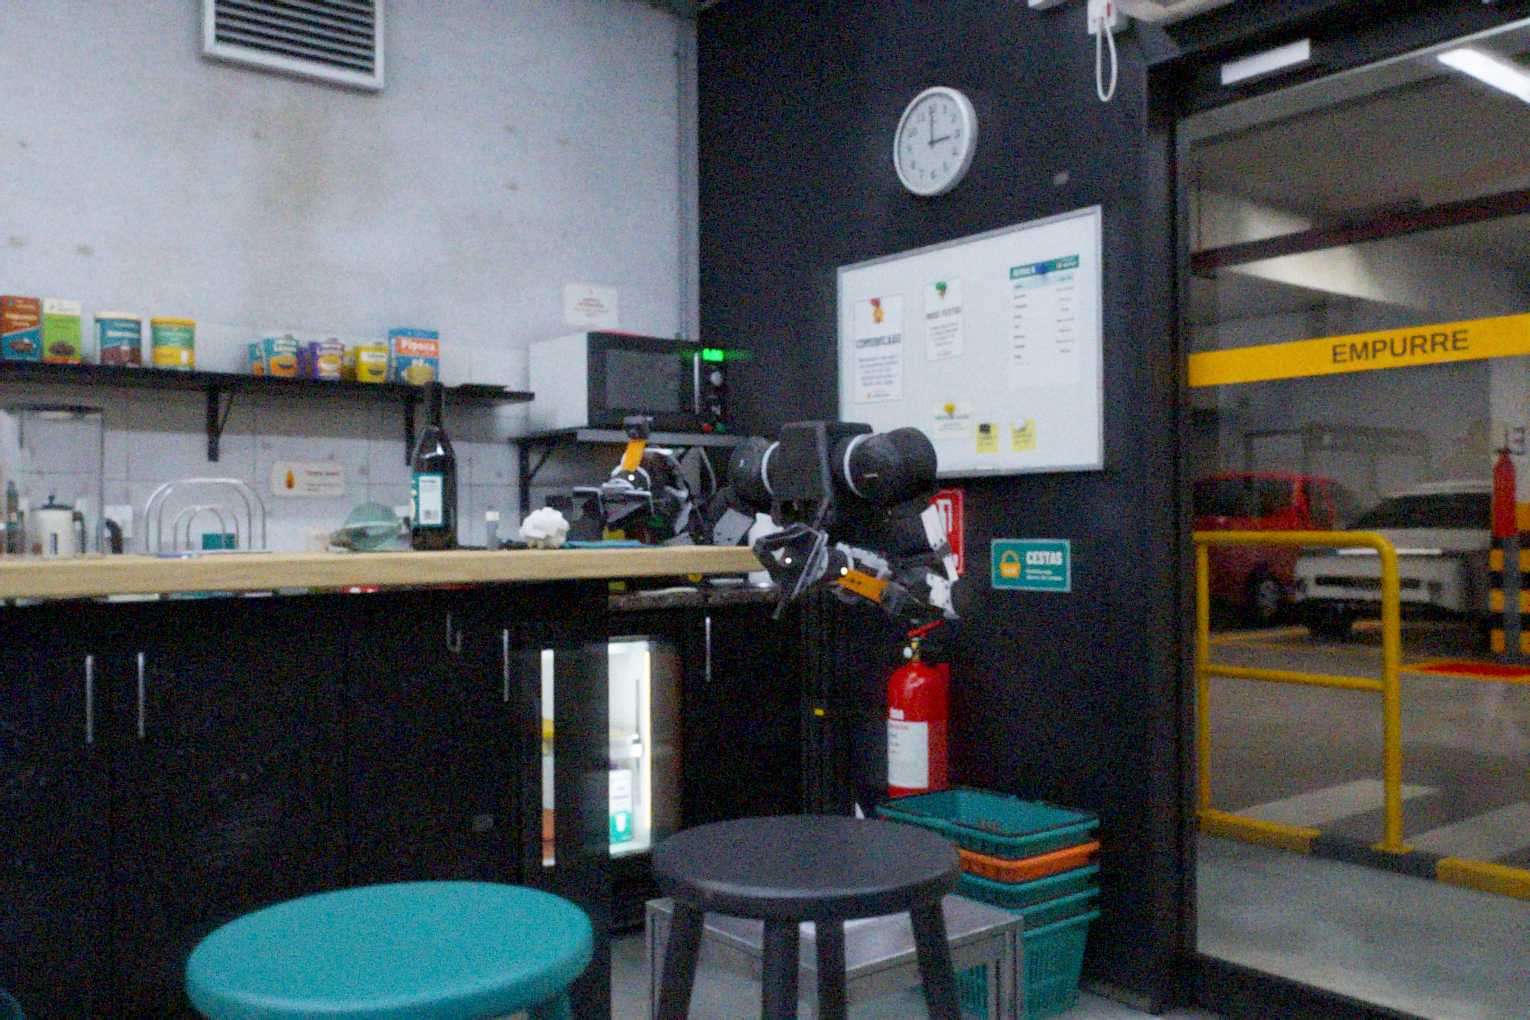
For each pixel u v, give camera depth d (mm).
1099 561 2972
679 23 4170
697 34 4225
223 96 3314
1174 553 2909
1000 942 1985
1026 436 3123
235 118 3332
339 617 1620
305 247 3438
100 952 2599
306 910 1171
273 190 3388
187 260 3256
